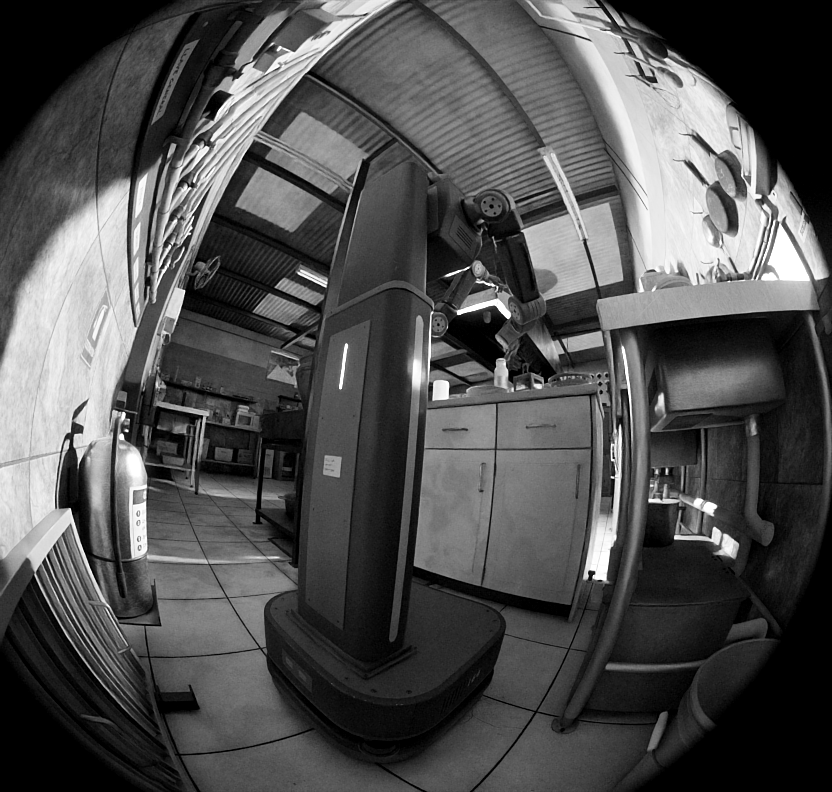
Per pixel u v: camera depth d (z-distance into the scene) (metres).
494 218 0.579
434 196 0.597
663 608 0.245
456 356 6.352
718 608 0.149
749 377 0.229
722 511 0.452
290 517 1.845
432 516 1.222
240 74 0.165
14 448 0.118
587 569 0.857
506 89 0.995
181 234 0.832
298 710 0.318
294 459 5.930
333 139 1.698
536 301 0.701
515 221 0.562
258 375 5.480
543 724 0.263
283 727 0.281
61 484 0.275
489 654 0.374
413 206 0.500
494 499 1.040
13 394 0.113
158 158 0.258
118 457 0.390
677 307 0.298
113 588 0.307
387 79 1.105
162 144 0.232
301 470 1.366
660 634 0.228
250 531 1.681
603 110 0.735
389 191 0.541
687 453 0.927
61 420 0.276
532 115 1.214
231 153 0.935
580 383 0.944
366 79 1.110
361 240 0.565
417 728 0.231
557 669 0.456
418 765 0.208
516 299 0.716
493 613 0.508
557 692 0.360
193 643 0.467
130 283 0.531
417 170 0.536
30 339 0.135
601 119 0.883
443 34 0.635
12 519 0.091
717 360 0.298
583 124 1.102
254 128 0.961
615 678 0.247
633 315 0.365
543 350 3.050
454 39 0.668
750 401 0.226
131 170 0.208
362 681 0.286
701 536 0.672
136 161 0.198
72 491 0.328
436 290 4.011
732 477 0.518
